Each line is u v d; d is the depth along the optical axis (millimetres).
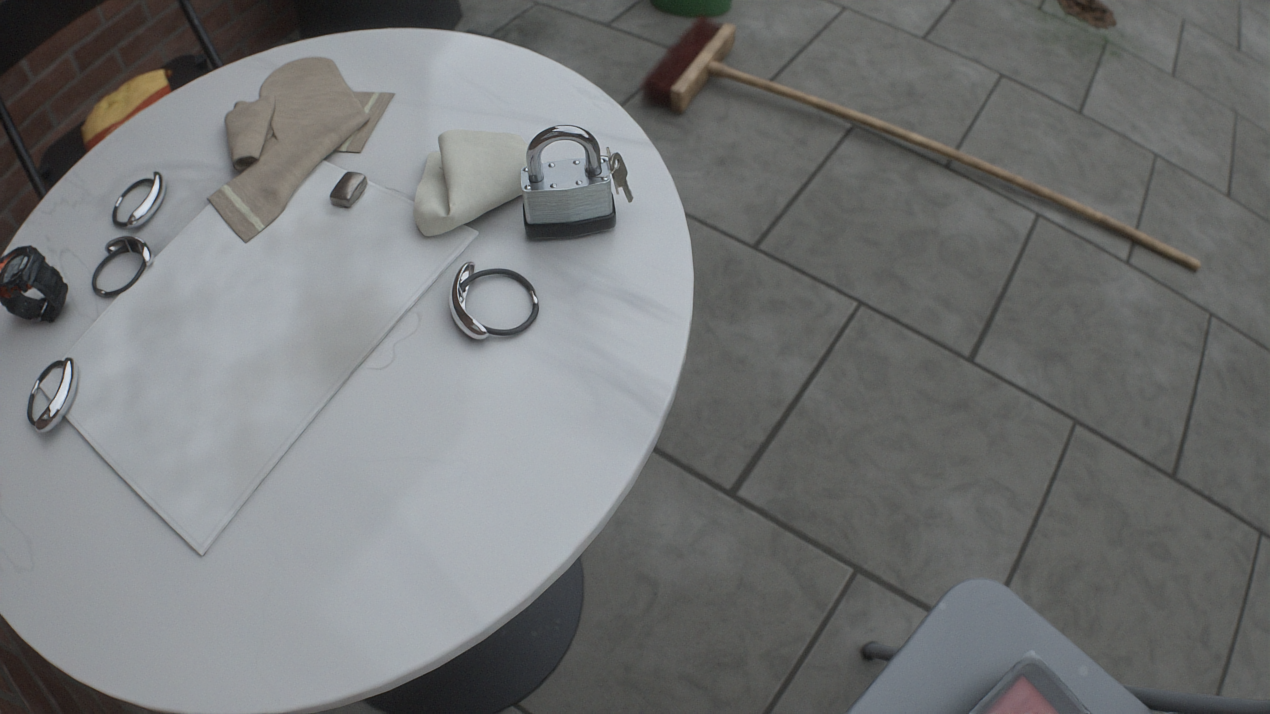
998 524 1264
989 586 747
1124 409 1380
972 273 1561
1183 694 637
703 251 1590
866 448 1349
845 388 1416
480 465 535
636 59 1944
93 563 484
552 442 544
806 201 1669
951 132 1803
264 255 637
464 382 571
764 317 1502
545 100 742
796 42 1993
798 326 1490
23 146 1070
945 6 2126
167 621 464
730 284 1545
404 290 613
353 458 537
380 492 523
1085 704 670
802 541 1260
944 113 1842
